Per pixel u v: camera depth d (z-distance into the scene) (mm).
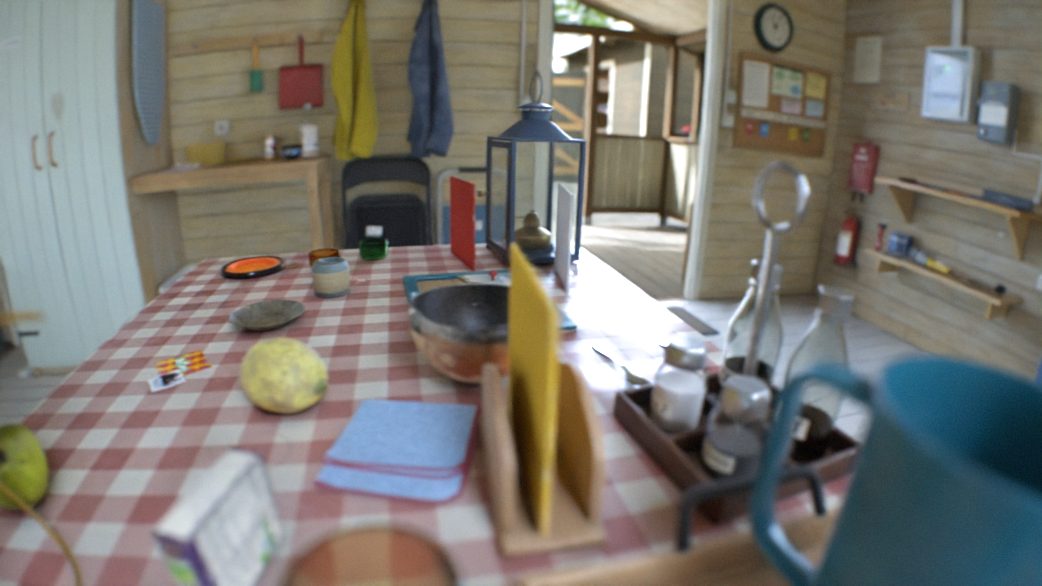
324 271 766
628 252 4308
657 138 5189
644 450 440
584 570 271
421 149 2247
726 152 2874
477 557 321
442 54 2192
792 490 368
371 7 2160
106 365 533
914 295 2545
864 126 2765
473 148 2537
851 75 2788
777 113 2829
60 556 260
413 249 1092
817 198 3152
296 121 2273
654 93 6414
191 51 1993
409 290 801
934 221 2360
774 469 254
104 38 1470
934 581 137
